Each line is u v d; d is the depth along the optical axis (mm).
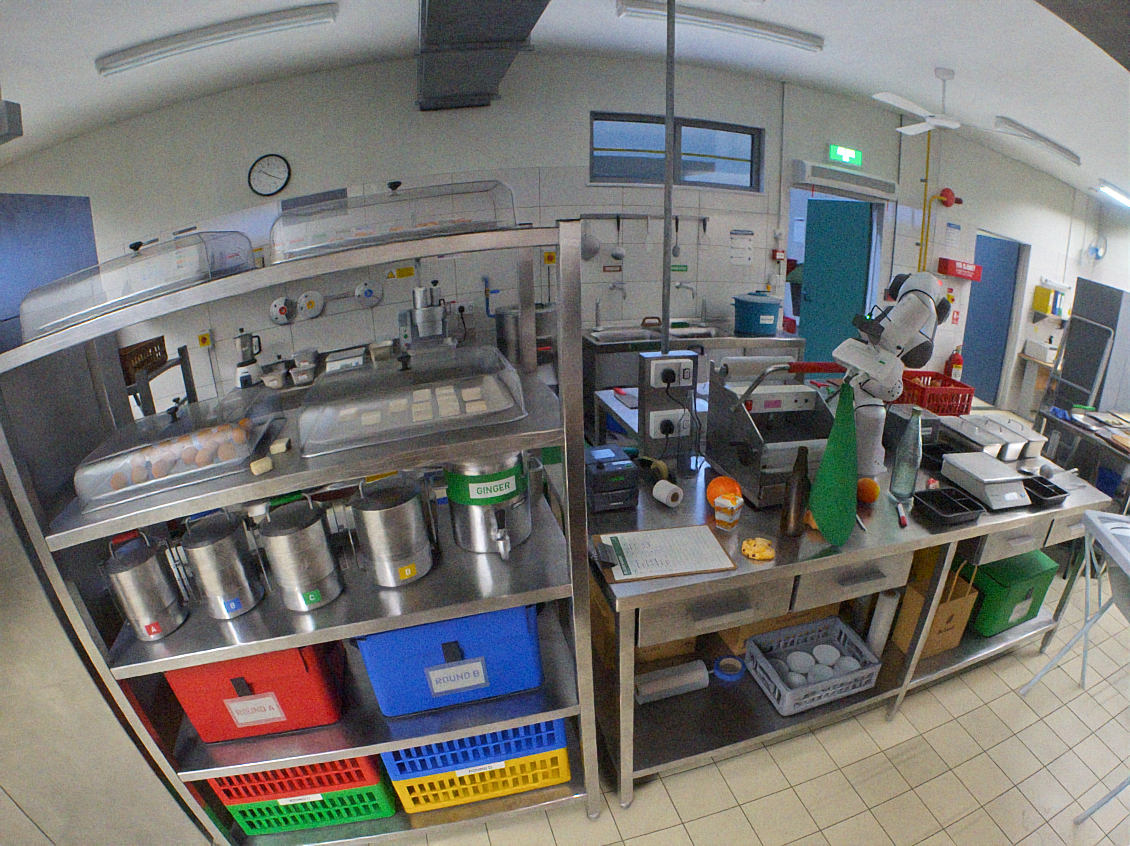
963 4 1506
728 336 4109
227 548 1085
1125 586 1602
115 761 1145
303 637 1132
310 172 2860
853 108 3666
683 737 1860
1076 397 3692
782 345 4045
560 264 925
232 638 1099
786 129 3668
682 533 1592
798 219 5644
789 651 2190
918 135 3924
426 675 1390
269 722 1314
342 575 1258
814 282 5488
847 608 2434
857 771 1958
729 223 4021
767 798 1881
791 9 1992
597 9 2147
